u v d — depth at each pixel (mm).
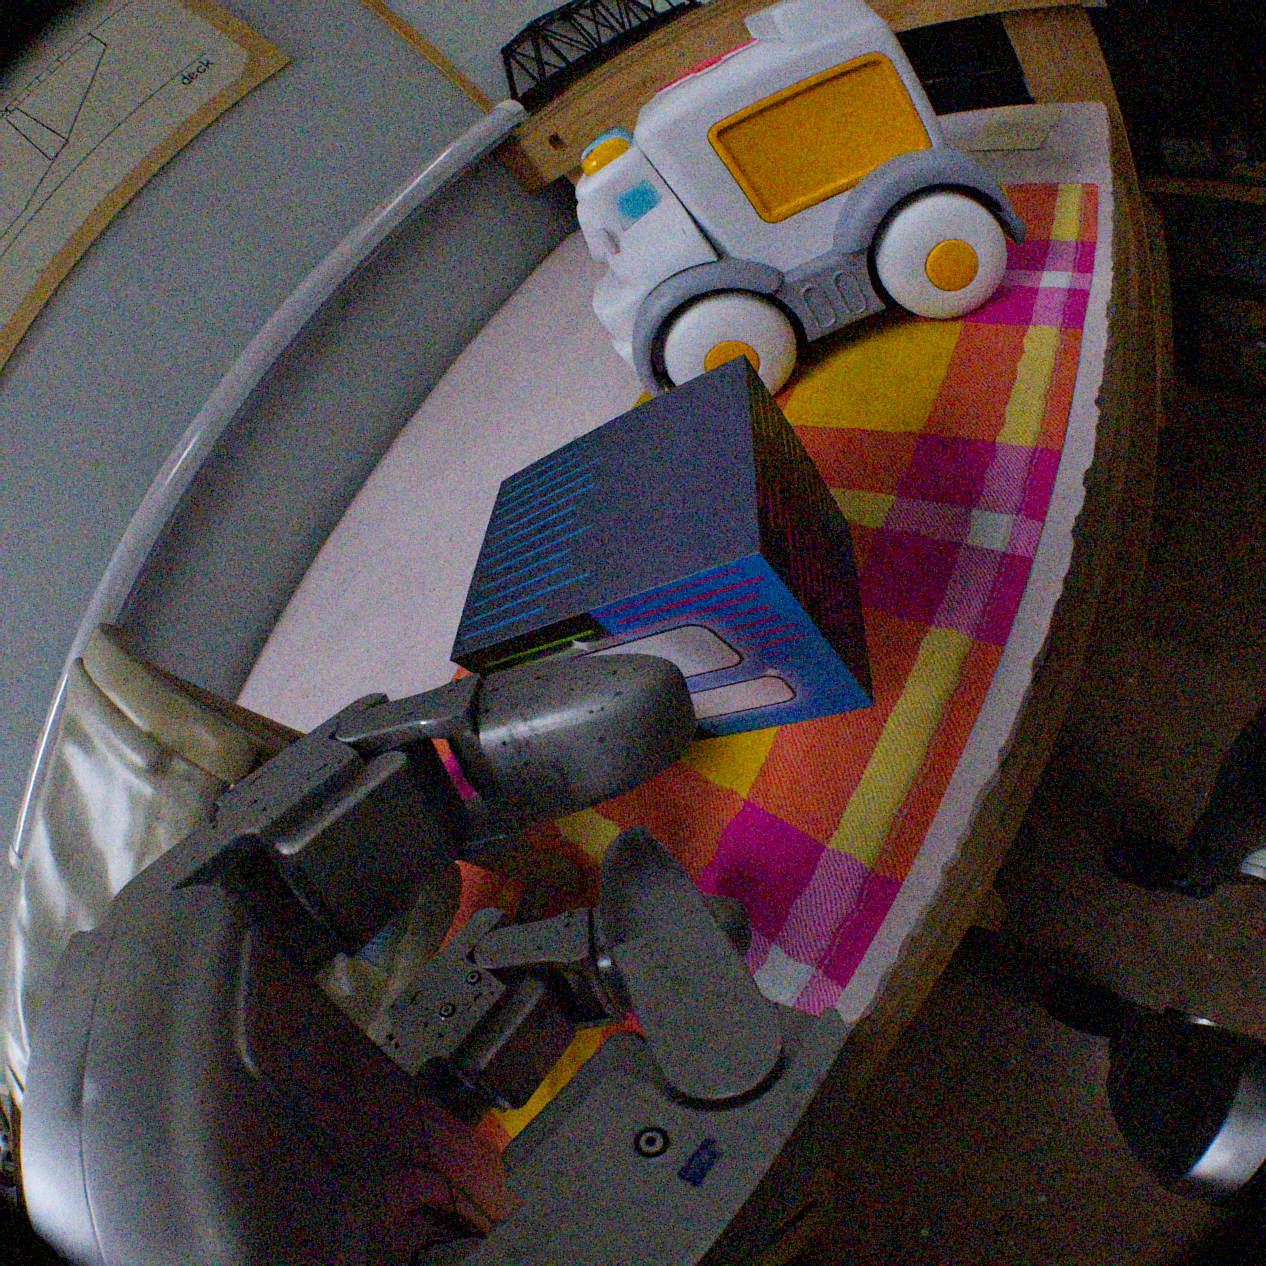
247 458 546
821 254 191
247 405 484
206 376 487
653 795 183
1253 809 226
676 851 169
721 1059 51
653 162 168
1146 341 374
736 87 138
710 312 207
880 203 160
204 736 108
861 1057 167
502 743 83
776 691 149
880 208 161
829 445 210
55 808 101
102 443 429
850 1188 613
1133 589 690
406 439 596
